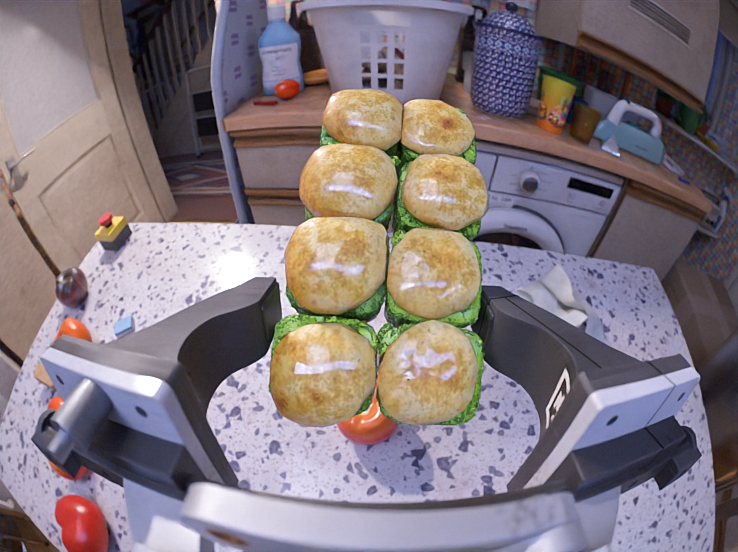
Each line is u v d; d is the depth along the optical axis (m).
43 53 0.489
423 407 0.092
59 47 0.560
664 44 0.350
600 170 0.583
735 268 0.724
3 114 0.425
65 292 0.426
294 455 0.329
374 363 0.097
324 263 0.100
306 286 0.100
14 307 0.627
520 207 0.728
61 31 0.515
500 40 0.457
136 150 1.375
